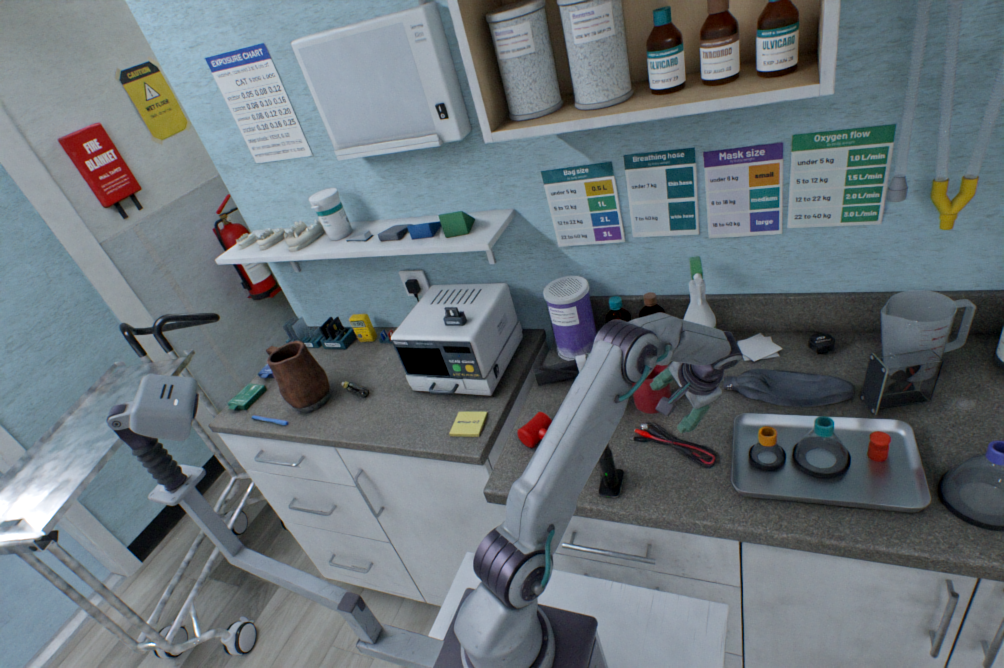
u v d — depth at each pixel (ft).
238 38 4.695
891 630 3.507
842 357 4.154
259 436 5.329
